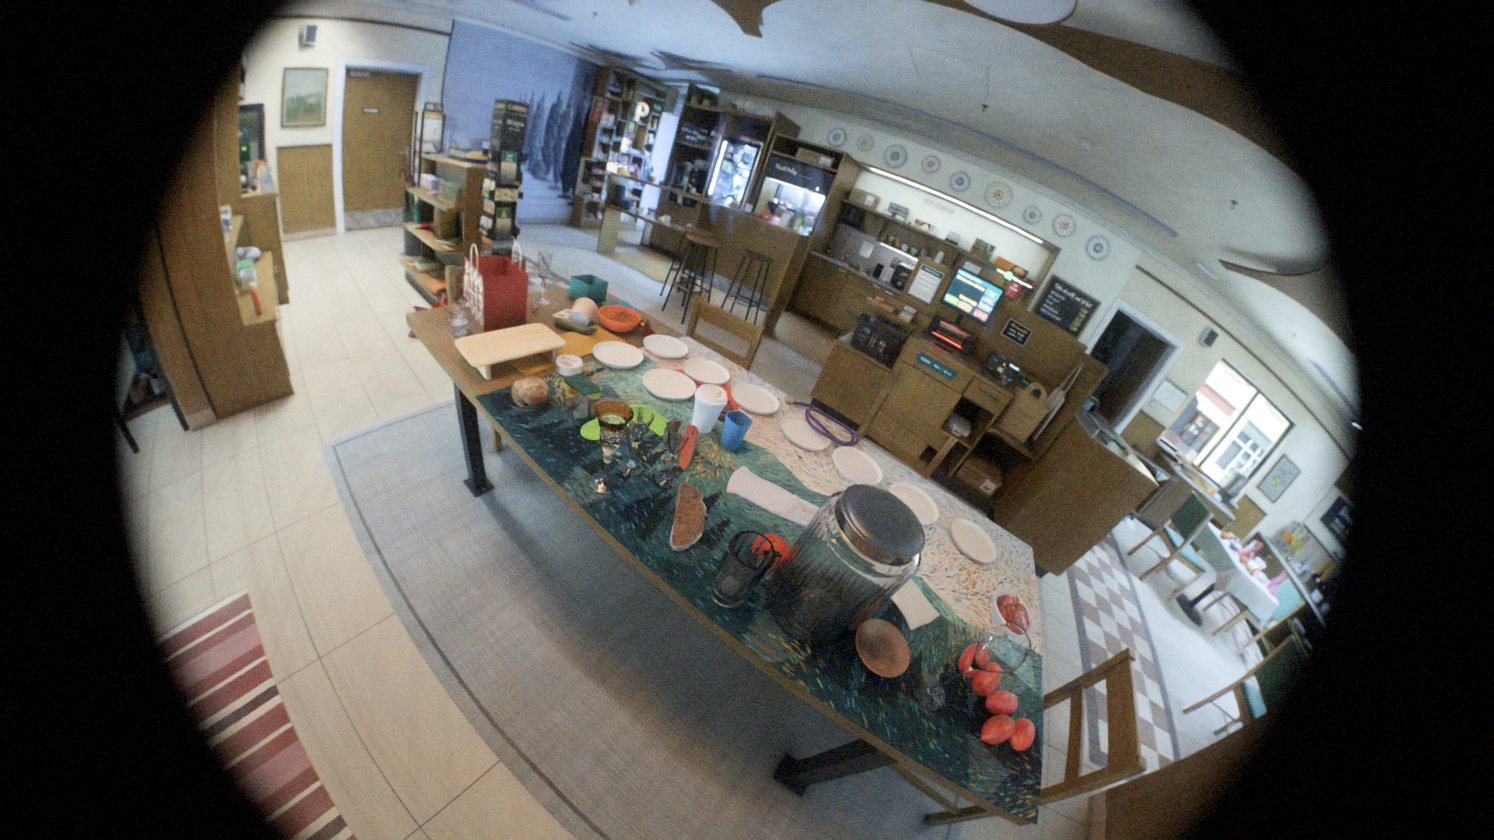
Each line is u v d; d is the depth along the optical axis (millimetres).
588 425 935
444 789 649
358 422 1487
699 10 2397
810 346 4321
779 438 1164
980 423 2563
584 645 1142
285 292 1904
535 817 687
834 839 814
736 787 905
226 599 659
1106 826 753
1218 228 1656
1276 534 2642
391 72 2692
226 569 724
